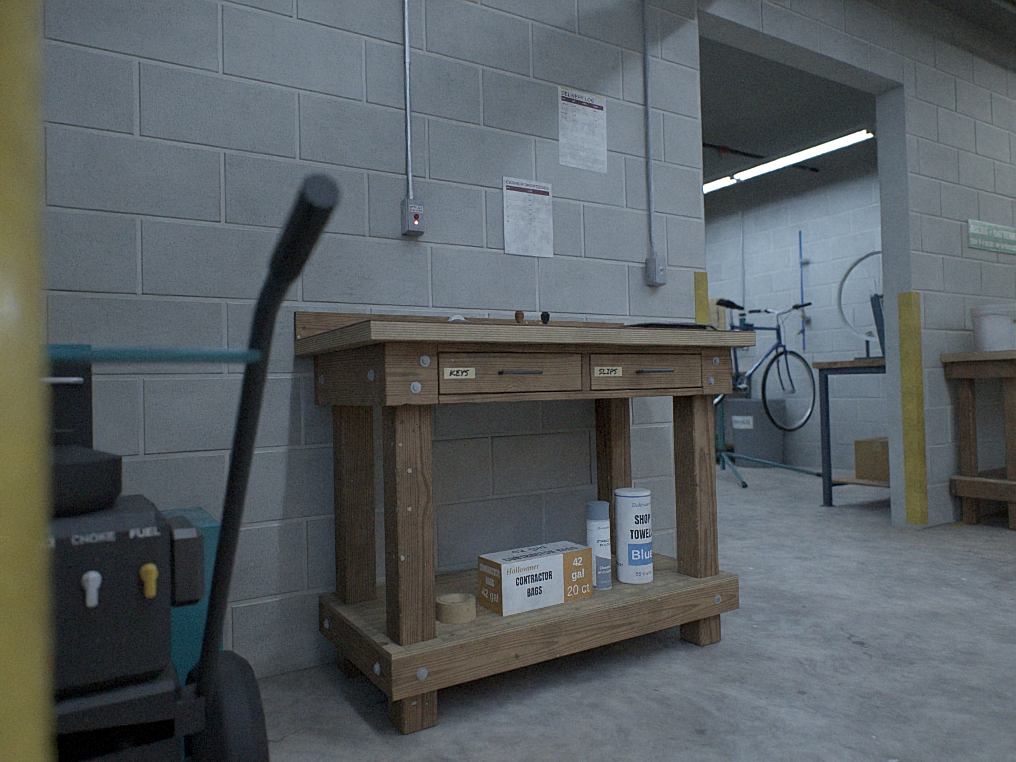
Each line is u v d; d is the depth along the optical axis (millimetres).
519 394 1705
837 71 3478
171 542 1080
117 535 978
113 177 1759
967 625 2175
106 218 1748
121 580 979
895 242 3690
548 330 1695
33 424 289
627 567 2015
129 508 1058
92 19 1746
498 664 1650
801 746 1476
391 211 2143
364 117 2108
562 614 1757
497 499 2303
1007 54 4252
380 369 1553
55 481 977
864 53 3472
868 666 1882
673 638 2127
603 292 2563
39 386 300
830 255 6243
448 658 1584
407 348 1557
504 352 1715
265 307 731
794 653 1985
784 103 5140
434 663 1566
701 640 2050
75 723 937
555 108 2478
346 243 2066
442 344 1602
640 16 2703
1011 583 2608
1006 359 3494
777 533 3580
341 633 1803
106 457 1046
